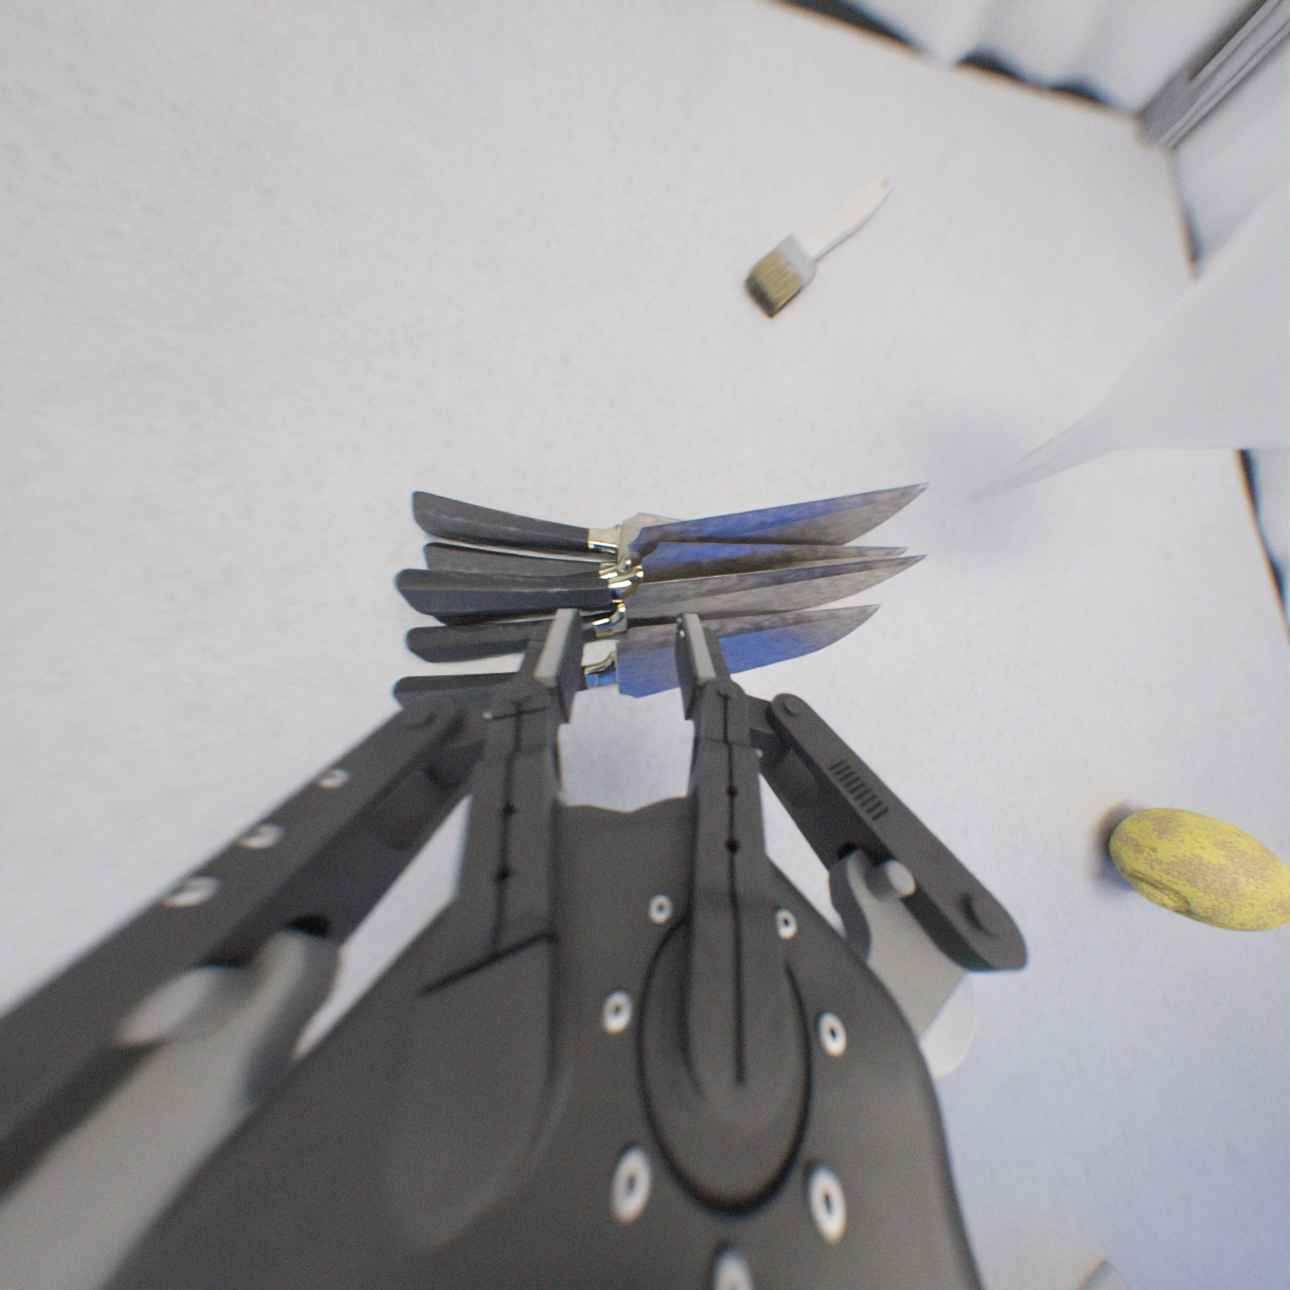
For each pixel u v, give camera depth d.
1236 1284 0.271
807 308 0.265
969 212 0.322
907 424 0.280
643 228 0.235
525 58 0.225
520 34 0.226
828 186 0.281
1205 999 0.298
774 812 0.218
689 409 0.231
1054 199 0.356
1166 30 0.360
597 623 0.179
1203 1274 0.265
